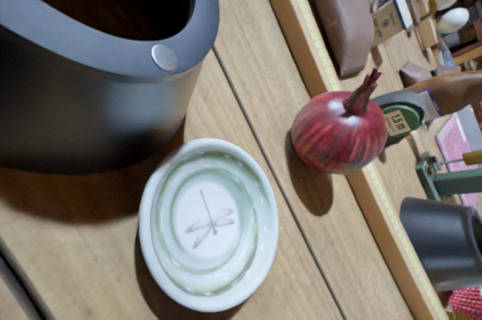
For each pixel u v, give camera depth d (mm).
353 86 377
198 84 186
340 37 324
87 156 114
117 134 109
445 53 3355
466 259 329
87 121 96
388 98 341
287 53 277
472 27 5705
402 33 720
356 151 196
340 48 329
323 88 274
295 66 282
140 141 124
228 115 199
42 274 109
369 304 269
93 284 119
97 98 88
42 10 71
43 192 115
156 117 115
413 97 330
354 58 345
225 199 168
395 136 358
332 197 272
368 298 271
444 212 357
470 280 337
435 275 348
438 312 317
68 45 73
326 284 235
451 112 498
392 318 292
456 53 4570
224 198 168
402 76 635
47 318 109
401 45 688
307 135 208
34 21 69
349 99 196
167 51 94
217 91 197
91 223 124
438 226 348
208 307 128
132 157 134
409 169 454
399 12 469
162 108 112
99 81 83
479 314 390
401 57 664
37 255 109
